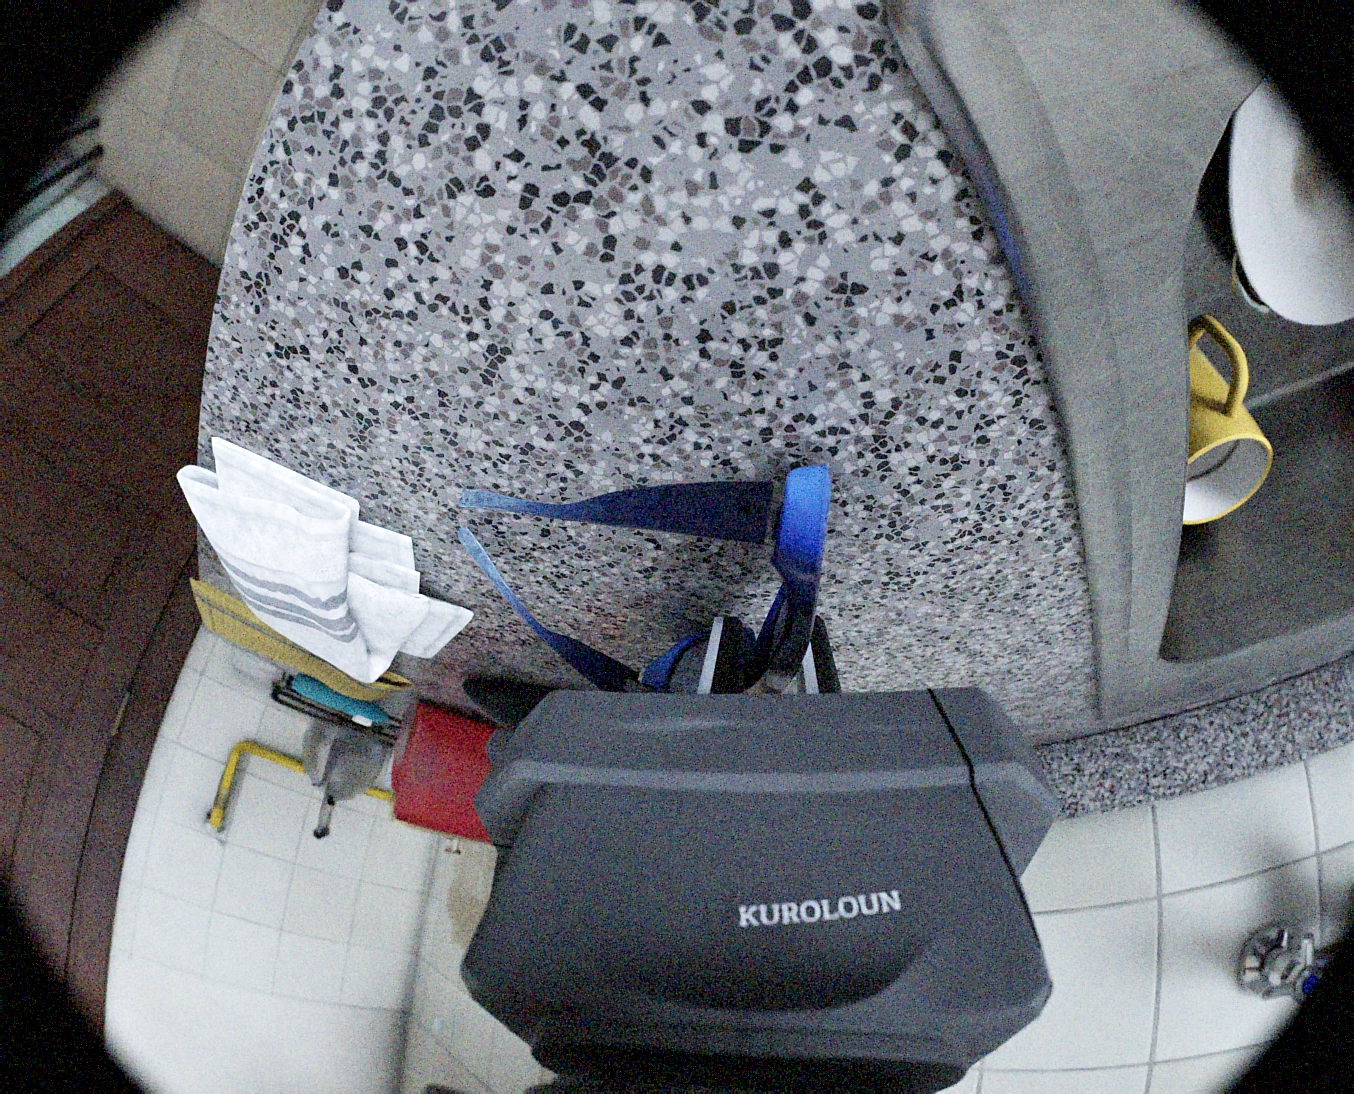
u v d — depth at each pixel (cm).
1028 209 6.6
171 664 68.5
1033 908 32.6
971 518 14.6
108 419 64.8
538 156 7.4
